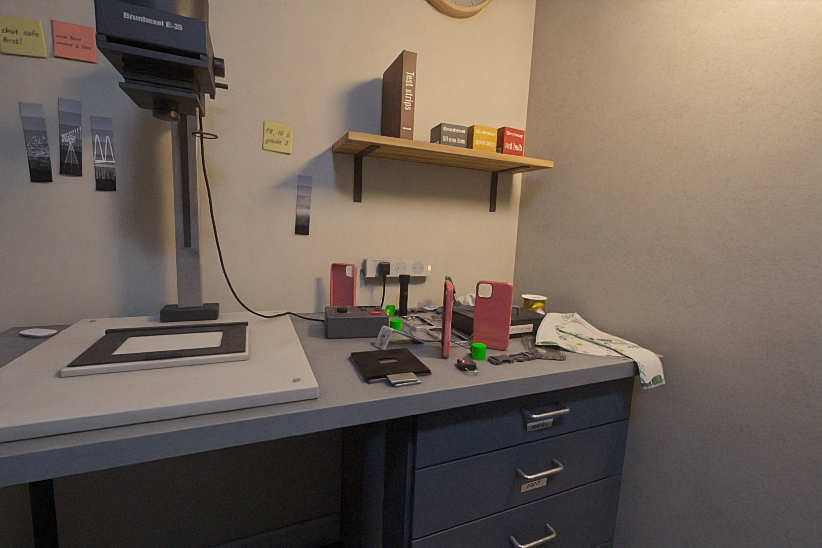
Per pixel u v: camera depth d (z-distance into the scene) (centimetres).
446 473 72.2
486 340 86.8
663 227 91.5
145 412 49.1
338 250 115.2
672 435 90.2
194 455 106.7
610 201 104.8
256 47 98.9
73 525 97.3
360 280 119.3
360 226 116.9
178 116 67.6
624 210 101.0
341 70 108.2
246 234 104.2
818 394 66.9
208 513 110.5
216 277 102.7
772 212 72.5
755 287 75.0
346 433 114.9
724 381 80.1
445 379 68.3
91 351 63.9
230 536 114.1
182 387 55.3
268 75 100.9
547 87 126.3
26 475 42.6
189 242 89.0
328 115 108.5
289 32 101.5
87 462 44.8
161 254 96.8
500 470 77.7
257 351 71.9
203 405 51.9
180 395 52.8
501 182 135.6
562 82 120.3
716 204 81.1
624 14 100.3
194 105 68.3
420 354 81.1
